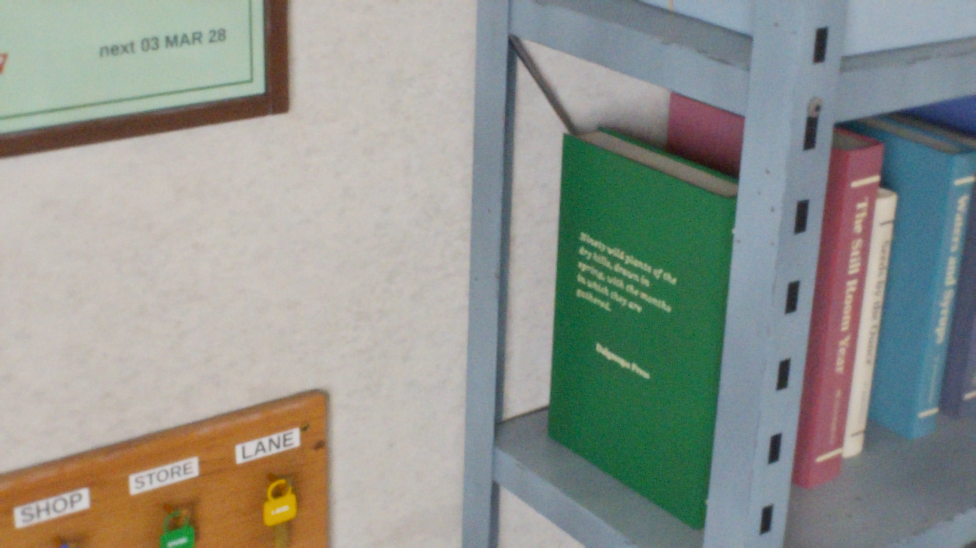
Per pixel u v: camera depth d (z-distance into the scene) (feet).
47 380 3.200
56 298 3.151
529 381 4.033
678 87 3.014
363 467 3.792
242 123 3.276
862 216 3.465
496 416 3.960
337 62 3.367
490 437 3.823
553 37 3.316
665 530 3.496
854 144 3.454
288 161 3.376
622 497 3.629
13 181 3.013
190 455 3.400
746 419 3.018
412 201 3.613
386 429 3.796
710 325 3.317
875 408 4.017
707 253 3.279
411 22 3.447
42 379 3.192
